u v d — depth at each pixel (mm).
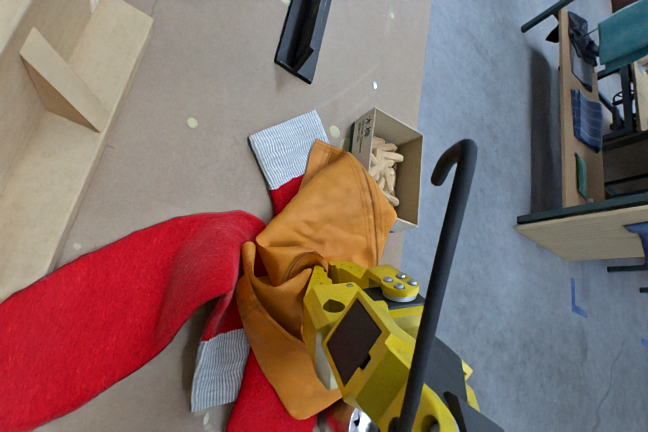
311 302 186
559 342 1943
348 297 184
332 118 331
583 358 2052
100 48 219
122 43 226
